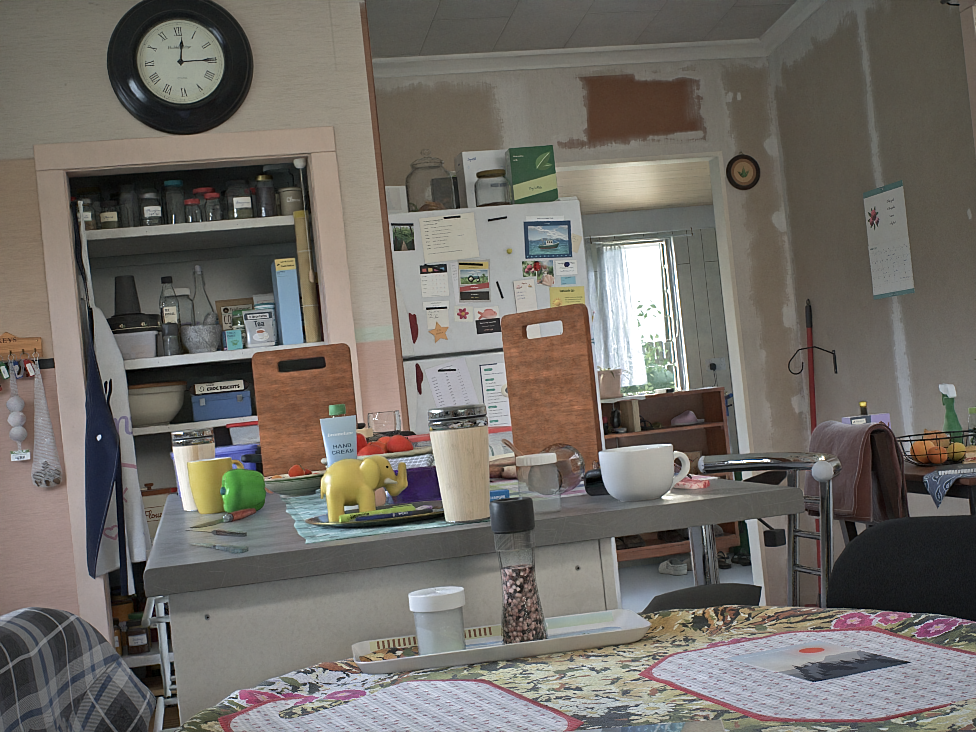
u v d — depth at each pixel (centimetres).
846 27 523.4
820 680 148.8
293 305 462.3
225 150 441.7
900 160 494.5
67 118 434.1
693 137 584.7
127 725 151.2
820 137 552.9
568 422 263.9
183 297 517.7
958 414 473.6
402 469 225.1
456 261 491.5
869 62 509.1
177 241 488.5
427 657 175.7
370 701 161.8
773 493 206.1
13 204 429.8
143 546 434.0
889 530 187.8
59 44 434.4
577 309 260.1
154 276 515.8
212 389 477.5
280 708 162.2
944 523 183.9
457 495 203.5
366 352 450.6
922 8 470.6
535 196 513.0
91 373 429.4
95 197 512.5
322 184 447.7
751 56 590.3
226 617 191.6
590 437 259.9
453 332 490.3
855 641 167.1
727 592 293.7
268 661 192.6
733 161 585.6
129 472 434.7
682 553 809.5
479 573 199.1
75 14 435.7
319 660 194.0
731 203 587.1
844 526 418.1
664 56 581.3
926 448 415.9
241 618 192.0
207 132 442.7
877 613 176.0
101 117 436.2
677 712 142.0
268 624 192.7
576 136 574.2
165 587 187.7
